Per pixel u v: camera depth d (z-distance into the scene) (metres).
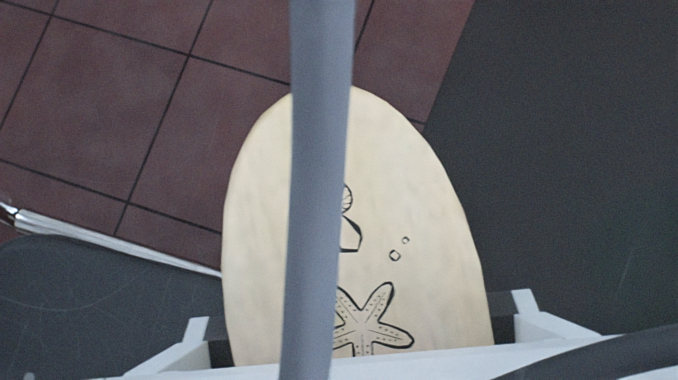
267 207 0.250
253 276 0.250
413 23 1.273
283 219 0.250
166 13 1.329
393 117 0.250
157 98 1.296
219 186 1.250
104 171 1.278
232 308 0.250
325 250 0.122
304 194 0.120
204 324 0.269
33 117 1.315
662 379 0.203
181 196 1.253
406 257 0.249
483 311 0.249
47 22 1.351
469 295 0.249
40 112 1.315
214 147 1.265
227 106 1.278
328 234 0.122
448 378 0.211
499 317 0.257
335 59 0.106
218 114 1.277
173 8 1.329
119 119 1.296
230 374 0.222
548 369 0.125
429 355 0.222
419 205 0.249
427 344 0.249
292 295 0.124
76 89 1.317
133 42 1.324
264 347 0.250
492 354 0.218
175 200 1.253
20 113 1.319
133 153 1.279
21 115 1.318
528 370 0.126
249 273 0.250
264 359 0.250
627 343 0.125
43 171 1.291
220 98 1.283
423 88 1.246
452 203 0.250
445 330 0.249
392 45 1.268
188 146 1.271
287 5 1.306
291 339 0.126
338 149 0.117
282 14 1.303
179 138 1.276
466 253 0.249
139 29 1.328
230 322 0.250
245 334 0.250
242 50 1.297
